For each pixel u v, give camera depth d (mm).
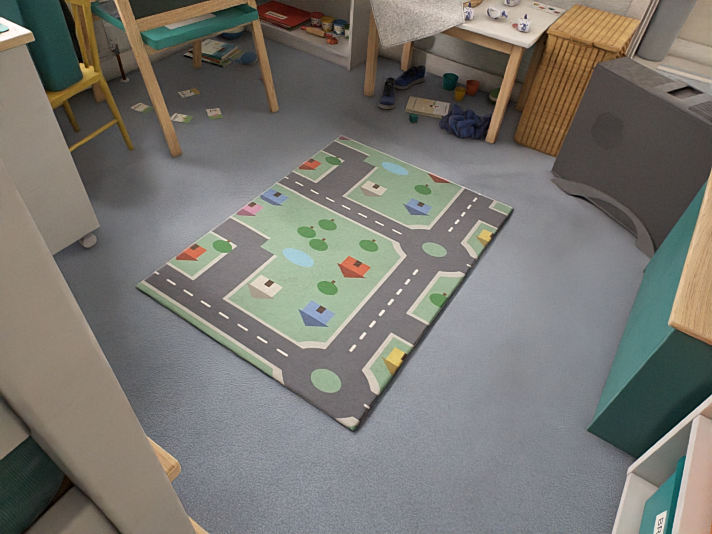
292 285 1574
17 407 236
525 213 1911
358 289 1581
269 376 1352
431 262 1682
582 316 1573
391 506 1142
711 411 982
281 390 1325
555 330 1527
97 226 1623
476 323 1525
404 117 2349
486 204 1918
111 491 328
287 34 2737
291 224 1771
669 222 1702
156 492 380
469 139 2252
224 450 1205
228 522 1097
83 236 1595
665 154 1643
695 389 1044
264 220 1771
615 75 1710
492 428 1291
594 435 1297
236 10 2045
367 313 1516
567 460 1246
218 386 1321
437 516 1134
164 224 1736
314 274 1613
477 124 2232
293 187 1910
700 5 2865
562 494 1187
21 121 1282
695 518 861
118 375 1324
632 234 1867
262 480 1162
